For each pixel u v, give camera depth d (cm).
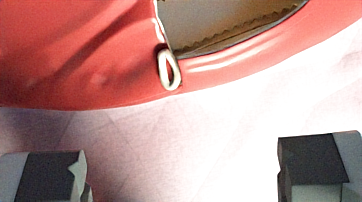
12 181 11.5
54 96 24.5
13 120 26.0
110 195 27.9
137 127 27.3
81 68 23.7
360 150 11.6
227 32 26.5
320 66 28.6
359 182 10.9
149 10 22.0
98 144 27.1
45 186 11.4
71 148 26.9
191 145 28.1
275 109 28.6
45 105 24.7
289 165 11.4
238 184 29.2
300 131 29.2
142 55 23.0
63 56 23.9
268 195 29.8
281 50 22.7
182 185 28.6
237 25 26.3
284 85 28.4
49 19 23.4
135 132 27.4
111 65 23.5
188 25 25.9
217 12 26.0
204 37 26.1
